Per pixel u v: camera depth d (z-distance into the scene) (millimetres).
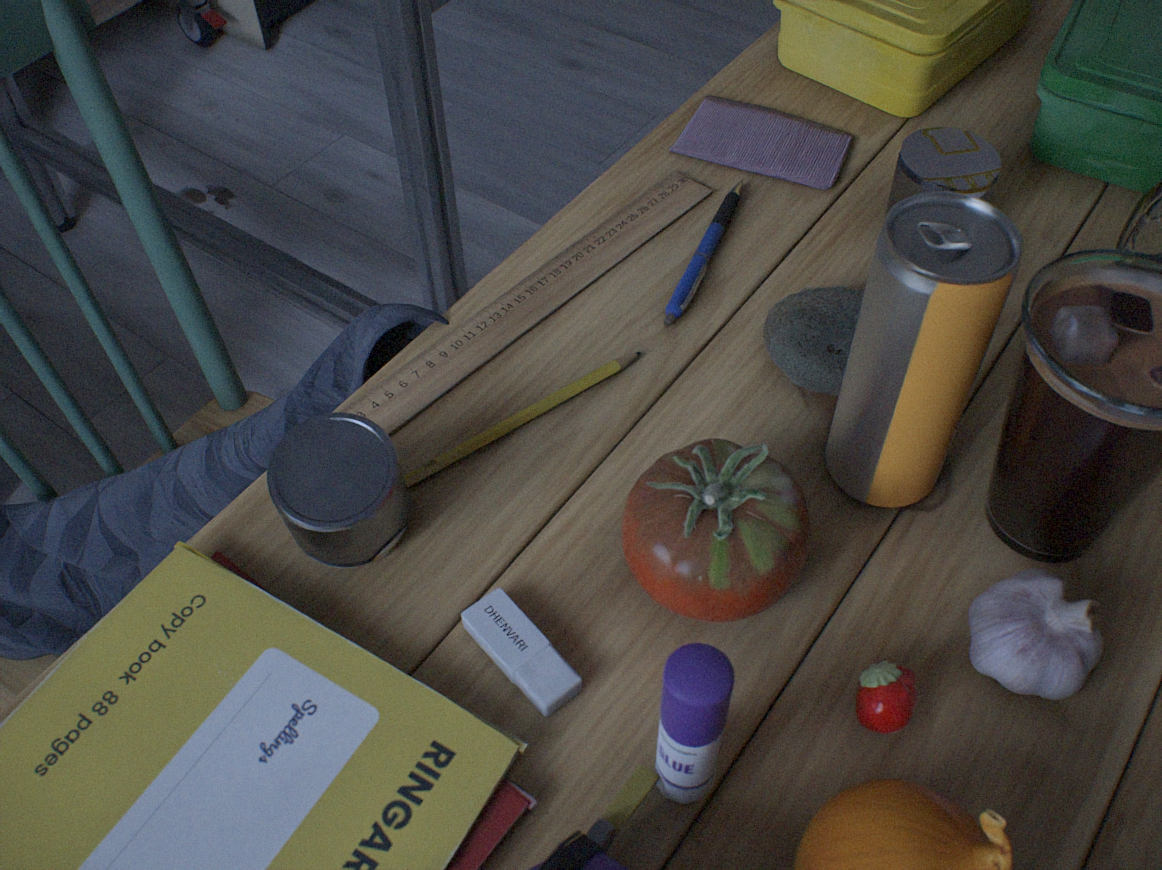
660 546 459
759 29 2216
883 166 707
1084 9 706
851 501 536
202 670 466
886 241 426
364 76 2130
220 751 442
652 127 2001
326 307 1409
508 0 2309
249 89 2112
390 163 1946
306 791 431
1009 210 677
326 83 2118
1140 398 418
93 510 777
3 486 1093
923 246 430
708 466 474
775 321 590
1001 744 453
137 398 893
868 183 695
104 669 467
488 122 2021
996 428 564
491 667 482
